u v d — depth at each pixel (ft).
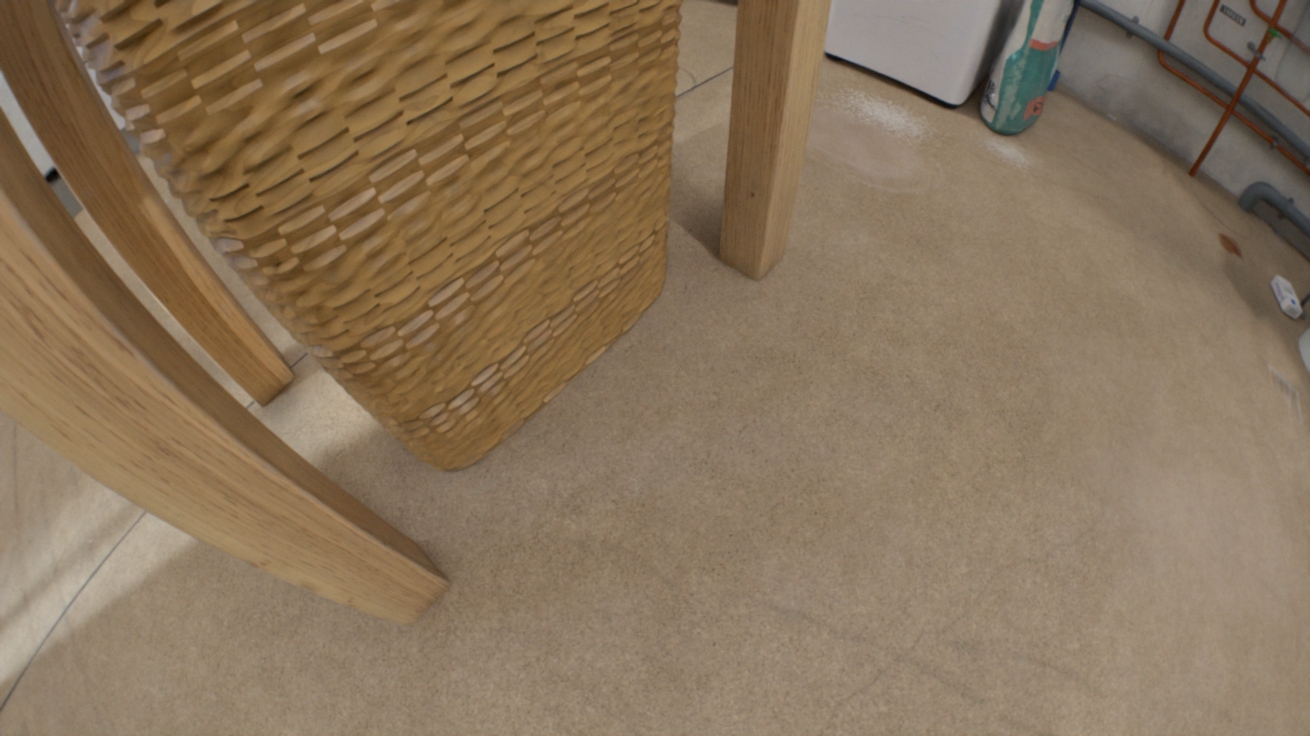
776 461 1.671
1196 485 1.542
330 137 0.674
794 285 2.090
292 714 1.135
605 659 1.325
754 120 1.569
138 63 0.396
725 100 2.911
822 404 1.788
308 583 0.900
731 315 2.001
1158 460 1.619
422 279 1.023
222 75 0.486
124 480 0.475
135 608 1.215
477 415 1.462
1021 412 1.761
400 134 0.776
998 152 2.742
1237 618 1.204
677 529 1.546
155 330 0.550
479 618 1.374
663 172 1.553
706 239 2.231
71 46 0.635
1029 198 2.500
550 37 0.890
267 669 1.202
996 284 2.122
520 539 1.517
